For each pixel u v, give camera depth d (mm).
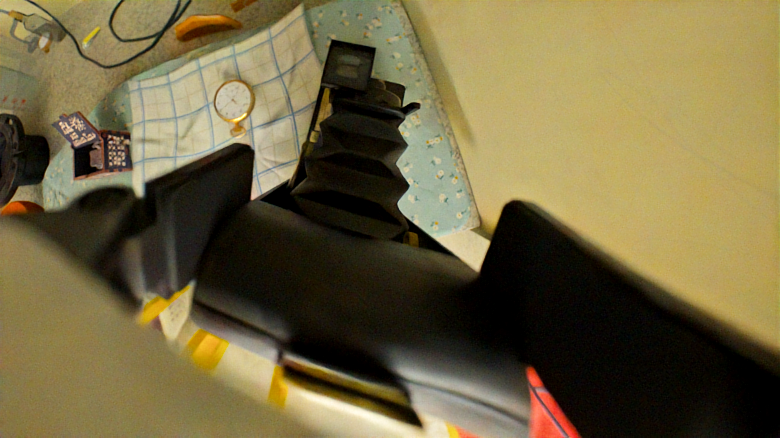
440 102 263
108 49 368
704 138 68
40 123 368
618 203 94
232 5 325
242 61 256
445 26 219
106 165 217
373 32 239
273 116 237
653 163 80
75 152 230
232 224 59
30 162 311
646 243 87
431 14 238
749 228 67
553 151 129
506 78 158
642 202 85
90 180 261
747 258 69
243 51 258
